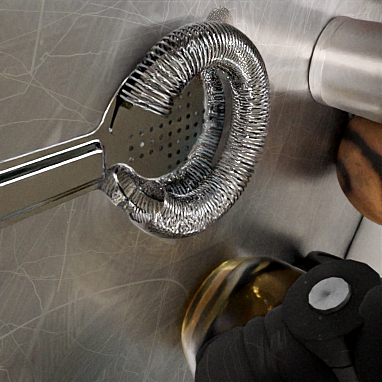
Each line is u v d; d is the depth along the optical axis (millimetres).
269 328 64
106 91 161
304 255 351
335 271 67
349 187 311
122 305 202
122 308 202
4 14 127
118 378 215
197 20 186
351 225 420
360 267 65
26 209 145
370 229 427
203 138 209
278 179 282
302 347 60
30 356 169
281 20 234
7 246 149
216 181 210
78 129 157
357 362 56
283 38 240
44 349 174
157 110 156
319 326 59
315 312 62
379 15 330
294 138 283
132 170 181
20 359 166
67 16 142
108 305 194
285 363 59
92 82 156
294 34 248
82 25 146
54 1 137
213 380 61
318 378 58
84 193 165
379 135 293
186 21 182
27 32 133
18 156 142
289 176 292
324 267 69
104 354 202
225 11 197
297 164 296
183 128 197
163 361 240
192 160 208
